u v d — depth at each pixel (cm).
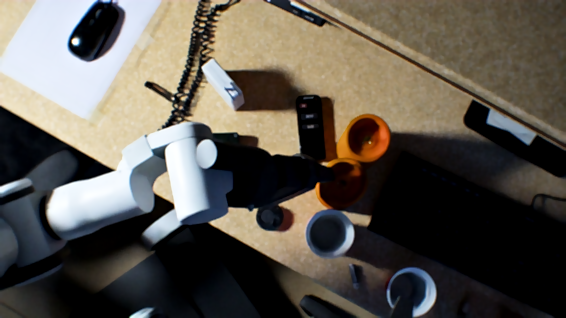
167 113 118.7
